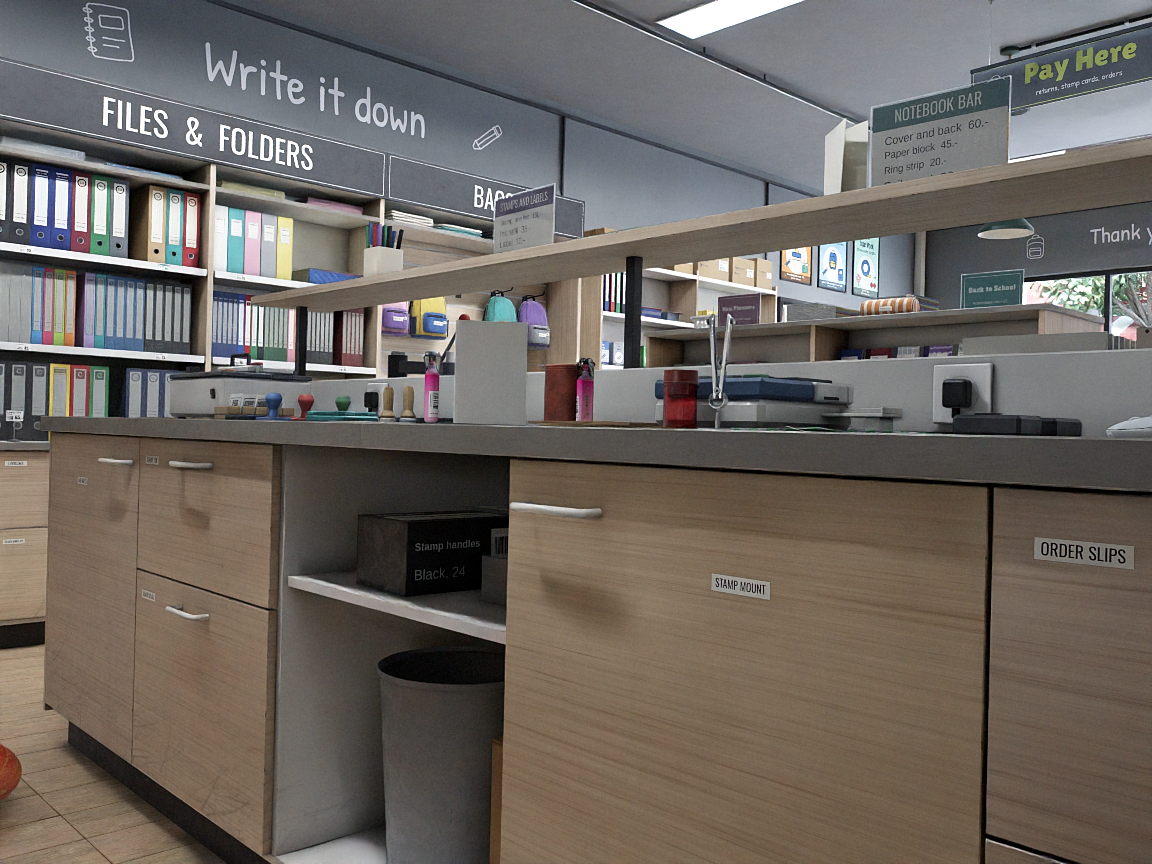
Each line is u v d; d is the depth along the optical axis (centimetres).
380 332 510.3
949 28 508.4
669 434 107.9
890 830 90.5
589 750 118.7
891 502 91.1
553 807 123.0
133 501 226.4
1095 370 127.5
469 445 133.5
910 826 89.1
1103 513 78.0
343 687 187.8
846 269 876.6
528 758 126.6
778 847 99.1
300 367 289.3
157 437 226.1
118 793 238.2
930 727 87.9
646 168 696.8
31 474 383.9
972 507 85.6
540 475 126.0
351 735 189.1
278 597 179.8
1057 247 881.7
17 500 380.7
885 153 155.8
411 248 557.6
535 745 125.7
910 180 140.1
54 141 418.9
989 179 131.9
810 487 97.3
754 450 99.8
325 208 487.5
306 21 515.5
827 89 601.9
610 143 671.6
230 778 187.9
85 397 414.3
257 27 497.0
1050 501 80.9
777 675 99.6
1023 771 82.0
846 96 613.4
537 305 609.2
